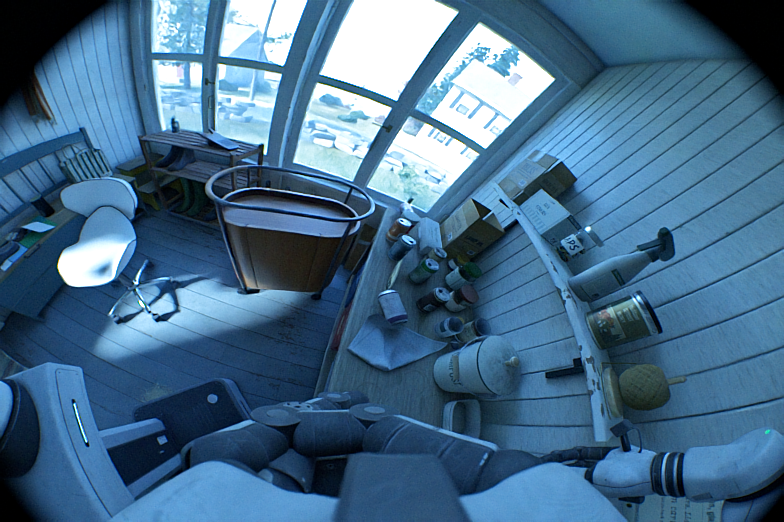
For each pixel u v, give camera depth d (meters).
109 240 0.421
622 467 0.091
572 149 0.518
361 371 0.489
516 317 0.611
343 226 0.956
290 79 0.559
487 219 0.923
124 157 0.585
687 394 0.130
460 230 0.818
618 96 0.273
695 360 0.140
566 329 0.433
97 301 0.557
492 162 1.021
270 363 1.042
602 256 0.389
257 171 1.100
